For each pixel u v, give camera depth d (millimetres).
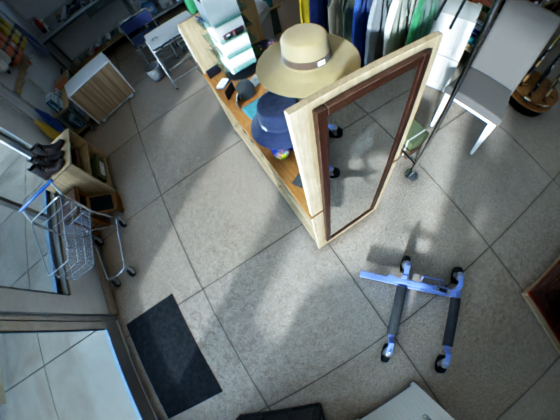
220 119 2456
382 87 606
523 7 1102
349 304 1682
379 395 1434
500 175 1754
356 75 545
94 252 2116
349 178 1004
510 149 1805
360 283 1716
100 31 3512
